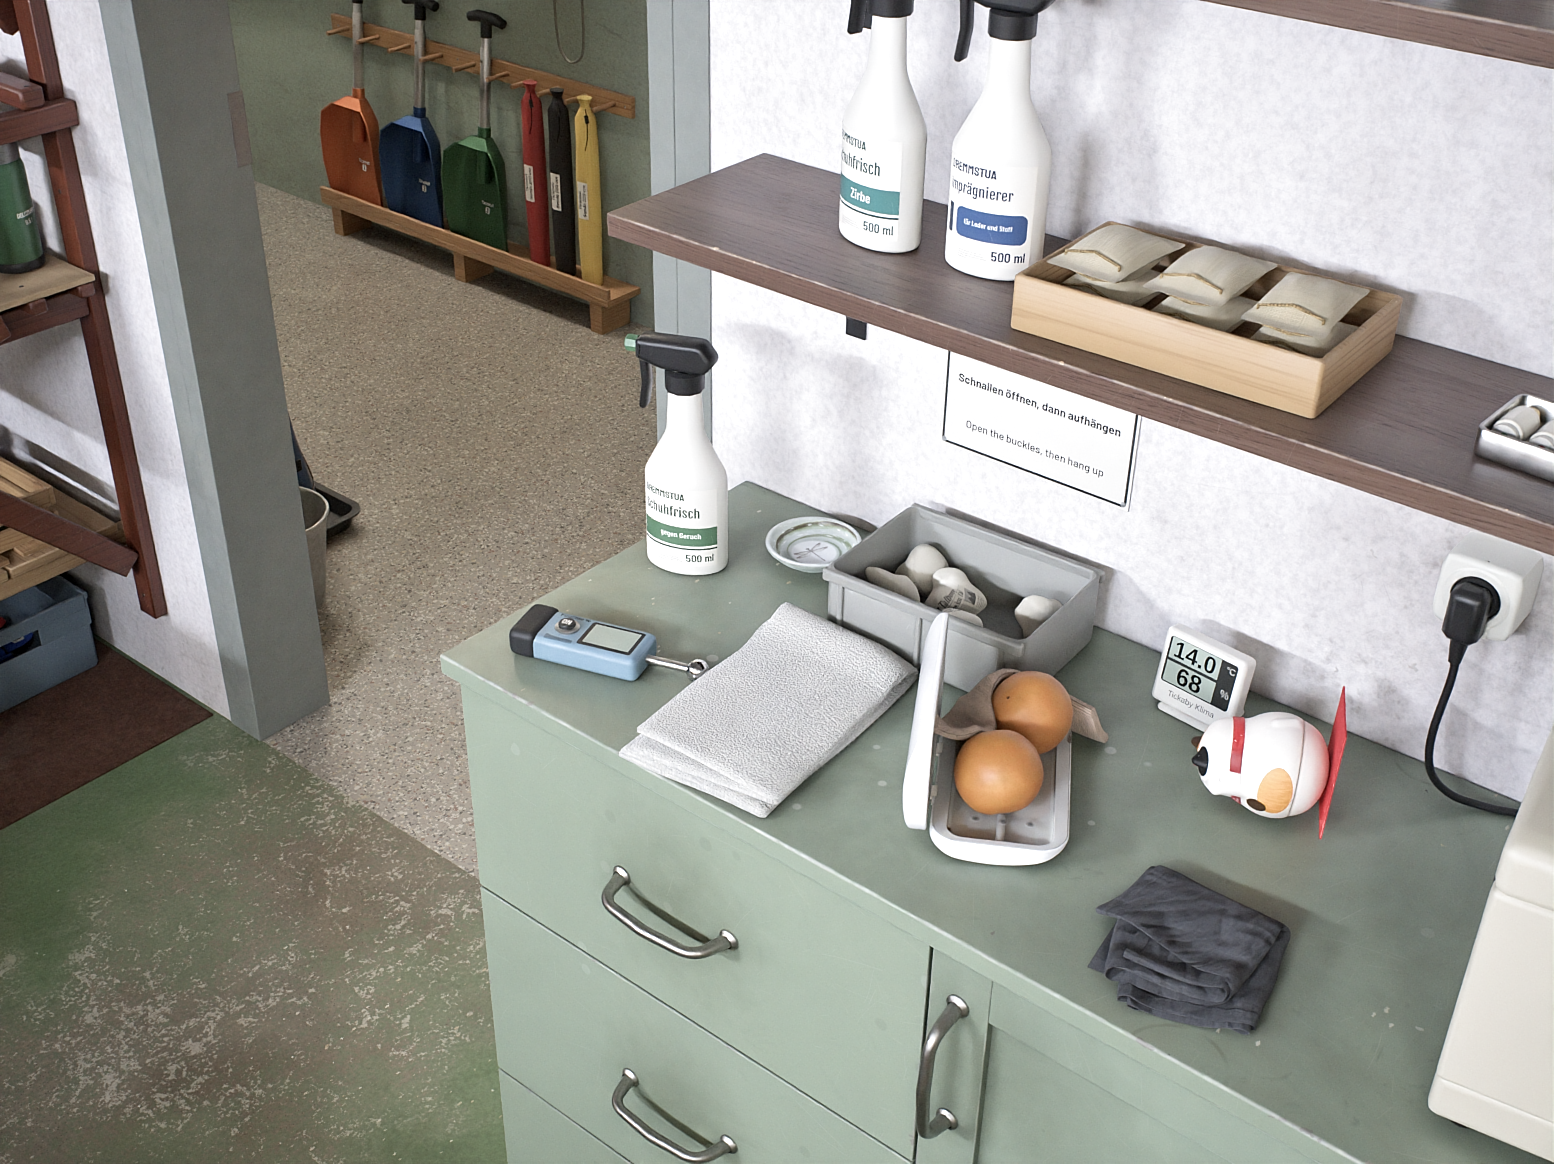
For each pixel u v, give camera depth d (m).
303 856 2.724
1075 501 1.662
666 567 1.770
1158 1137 1.314
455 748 2.956
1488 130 1.283
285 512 2.832
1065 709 1.475
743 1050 1.611
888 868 1.406
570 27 4.146
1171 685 1.576
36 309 2.570
